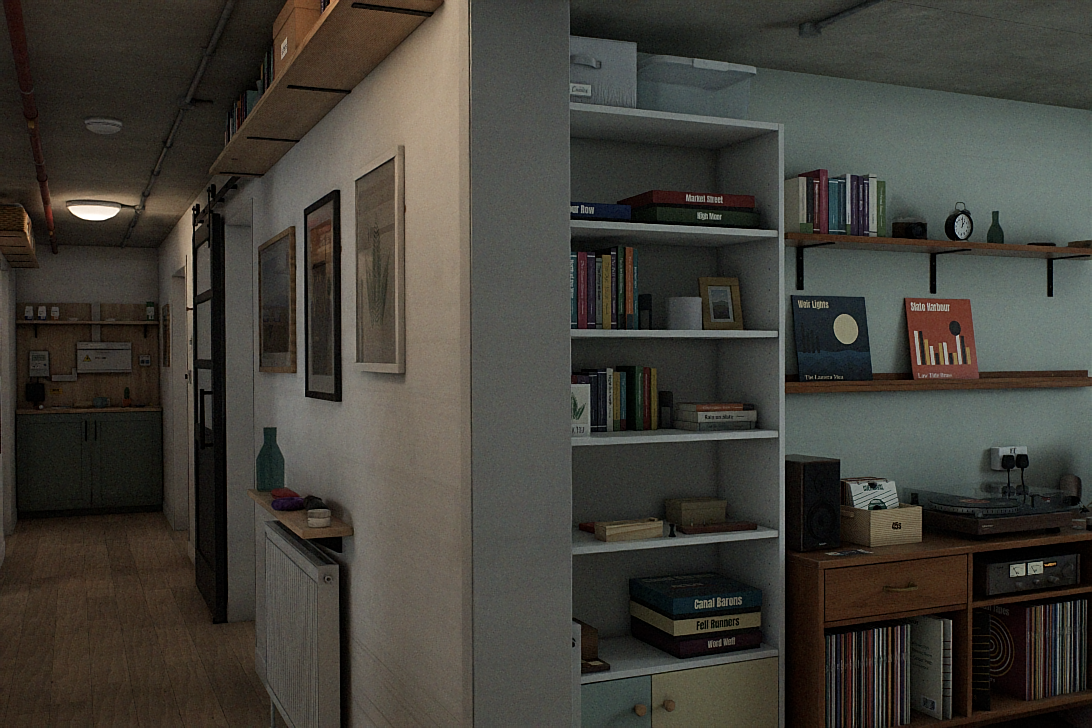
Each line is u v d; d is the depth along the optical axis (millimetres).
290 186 3728
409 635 2451
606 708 2997
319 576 2944
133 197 6503
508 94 2062
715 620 3178
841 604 3192
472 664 2049
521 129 2074
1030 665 3560
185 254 7213
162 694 4214
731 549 3462
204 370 5797
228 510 5343
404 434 2471
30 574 6551
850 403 3797
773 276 3241
